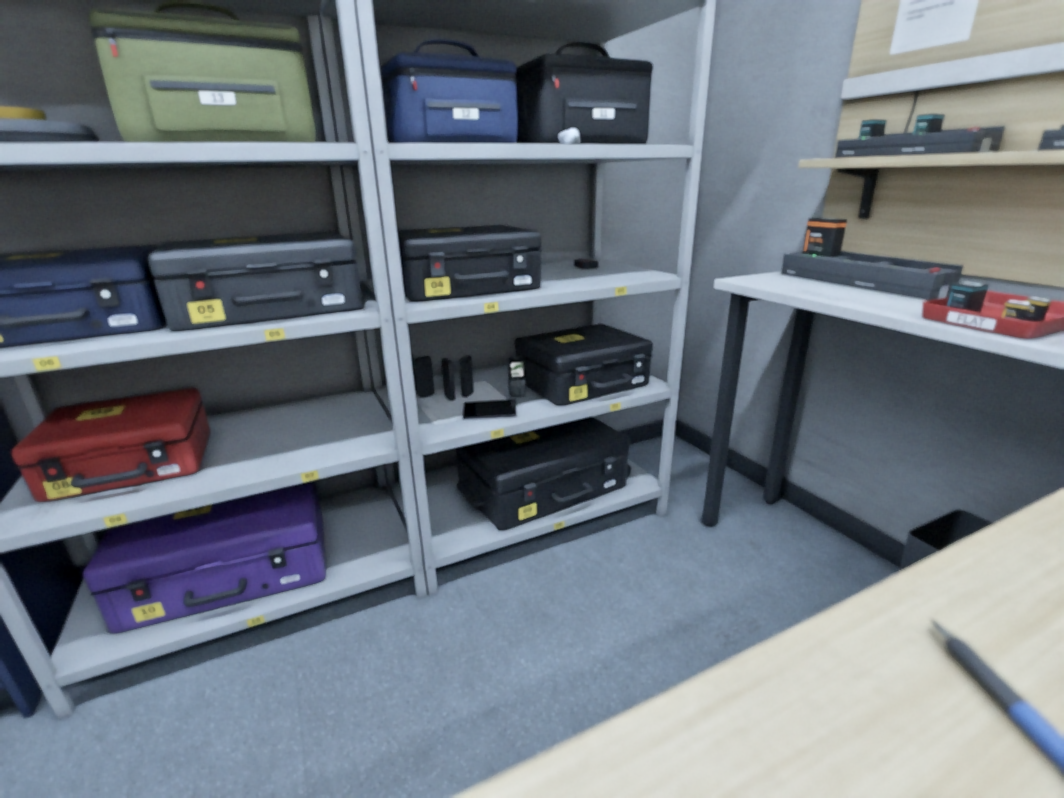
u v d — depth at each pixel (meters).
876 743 0.231
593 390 1.669
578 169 1.902
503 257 1.401
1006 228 1.267
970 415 1.423
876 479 1.697
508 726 1.215
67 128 1.009
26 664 1.272
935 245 1.410
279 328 1.165
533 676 1.336
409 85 1.214
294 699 1.288
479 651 1.410
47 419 1.272
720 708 0.248
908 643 0.279
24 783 1.112
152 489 1.237
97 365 1.480
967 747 0.228
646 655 1.387
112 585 1.276
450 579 1.666
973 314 1.025
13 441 1.427
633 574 1.670
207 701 1.286
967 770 0.219
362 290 1.525
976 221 1.318
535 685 1.312
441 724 1.222
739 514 1.952
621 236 2.077
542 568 1.705
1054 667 0.263
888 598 0.309
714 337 2.216
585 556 1.754
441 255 1.310
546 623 1.494
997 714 0.241
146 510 1.175
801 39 1.639
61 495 1.193
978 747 0.228
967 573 0.327
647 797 0.213
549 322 2.070
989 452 1.399
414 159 1.196
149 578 1.305
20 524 1.117
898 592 0.313
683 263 1.587
